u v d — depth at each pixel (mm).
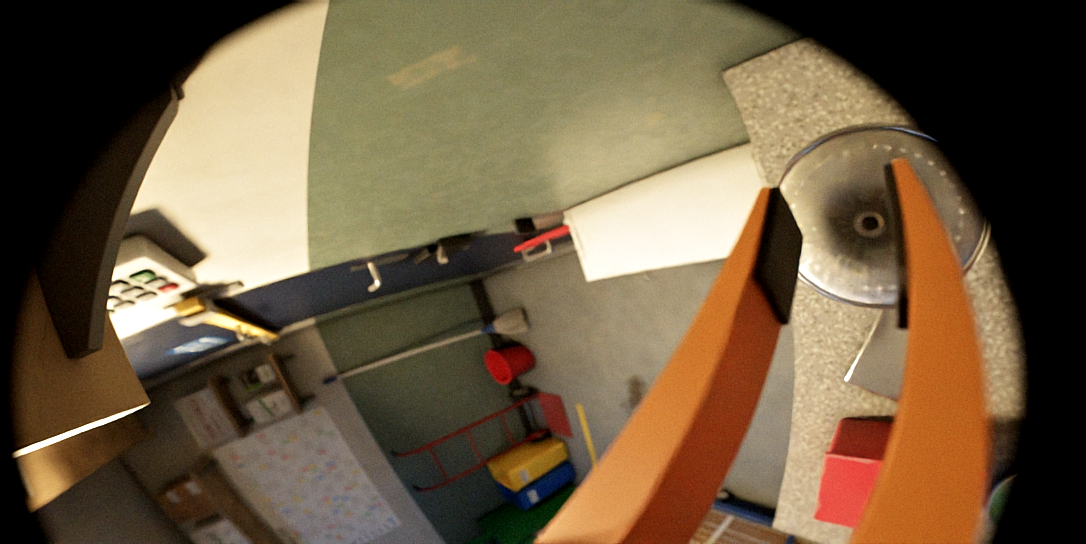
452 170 311
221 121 107
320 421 1843
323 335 1791
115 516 903
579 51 131
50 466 436
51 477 426
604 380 1822
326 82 113
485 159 301
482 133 237
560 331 1915
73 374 71
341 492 1952
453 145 249
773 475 1178
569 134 271
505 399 2564
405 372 2111
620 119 245
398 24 85
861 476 175
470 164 306
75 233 62
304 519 1818
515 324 2076
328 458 1890
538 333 2097
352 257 576
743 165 343
